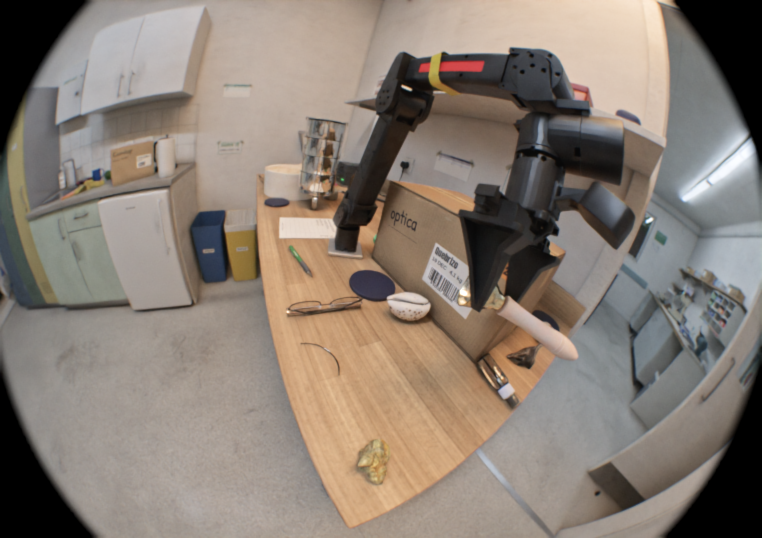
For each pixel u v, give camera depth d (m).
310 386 0.253
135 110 0.660
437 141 0.918
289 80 1.222
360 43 1.244
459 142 0.815
